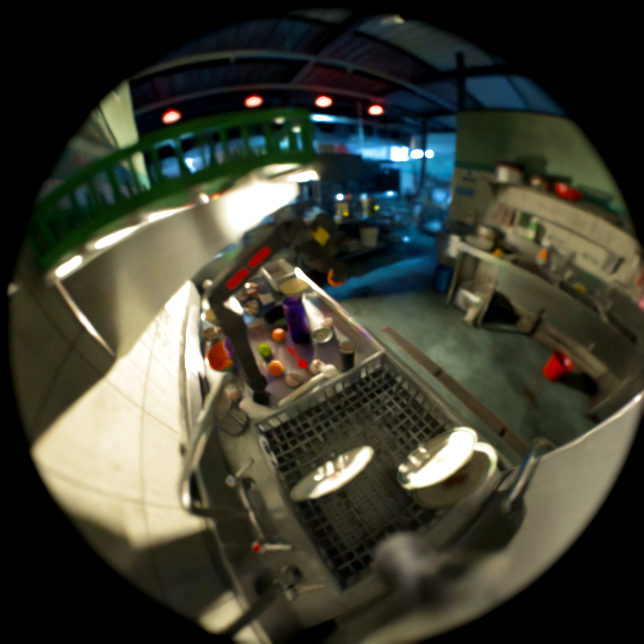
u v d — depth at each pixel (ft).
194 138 8.456
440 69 4.021
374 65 4.716
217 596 0.420
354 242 10.555
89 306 0.655
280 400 2.202
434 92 6.555
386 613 0.488
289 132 0.706
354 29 1.972
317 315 3.303
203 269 6.984
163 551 0.426
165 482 0.800
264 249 1.298
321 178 9.277
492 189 4.623
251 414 2.078
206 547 0.693
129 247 0.682
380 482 1.932
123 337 0.875
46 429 0.243
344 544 1.427
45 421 0.252
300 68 4.473
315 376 2.420
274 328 3.055
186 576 0.403
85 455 0.383
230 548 0.805
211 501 1.031
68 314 0.537
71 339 0.533
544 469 0.753
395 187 18.658
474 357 5.599
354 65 3.226
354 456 1.459
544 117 1.834
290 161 0.806
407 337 6.607
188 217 0.797
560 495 0.439
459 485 1.004
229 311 1.329
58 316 0.461
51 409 0.303
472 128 4.063
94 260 0.580
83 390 0.529
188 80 3.400
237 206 0.910
